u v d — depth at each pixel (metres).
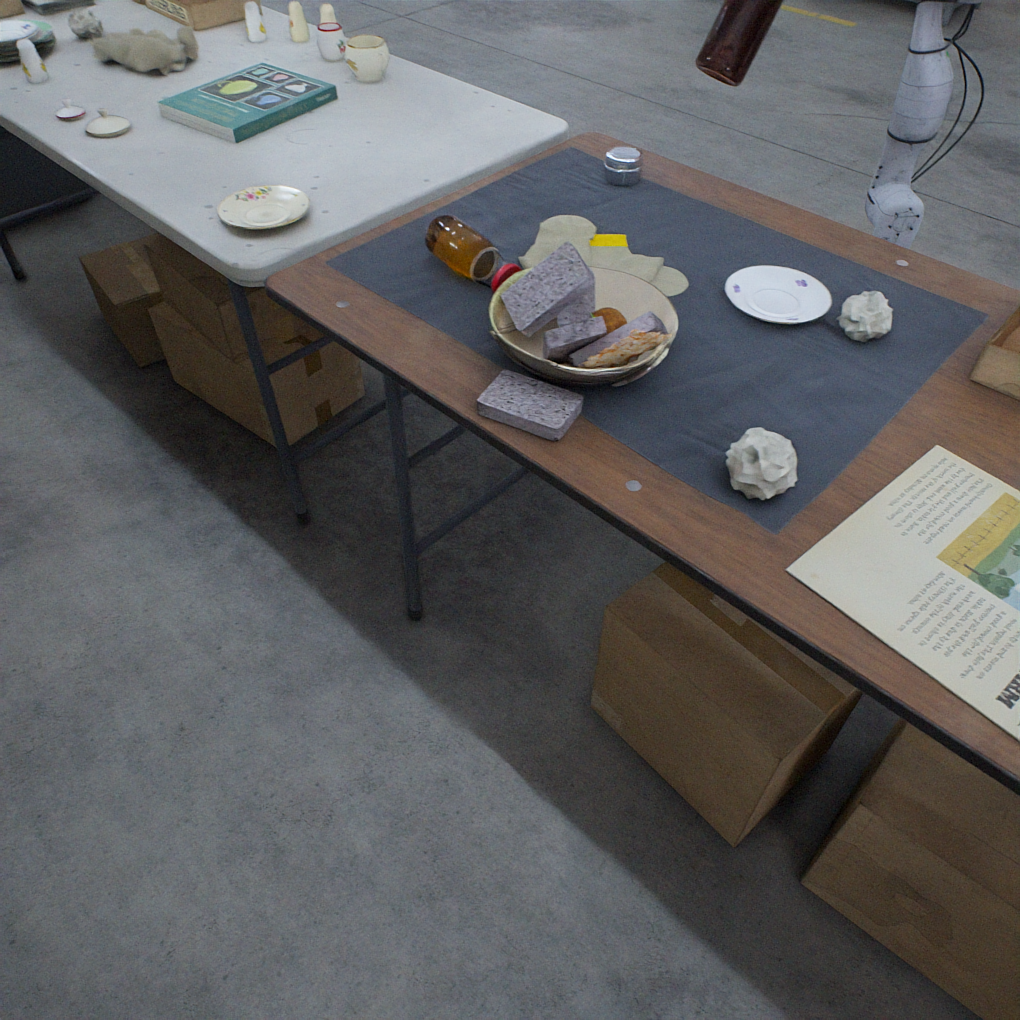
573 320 1.000
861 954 1.252
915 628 0.771
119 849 1.352
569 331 0.927
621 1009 1.199
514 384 0.991
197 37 1.903
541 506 1.895
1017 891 1.021
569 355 0.998
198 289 1.805
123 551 1.793
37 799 1.409
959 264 2.649
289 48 1.856
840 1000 1.209
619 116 3.455
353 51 1.666
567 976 1.229
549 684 1.572
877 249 1.259
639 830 1.380
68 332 2.355
